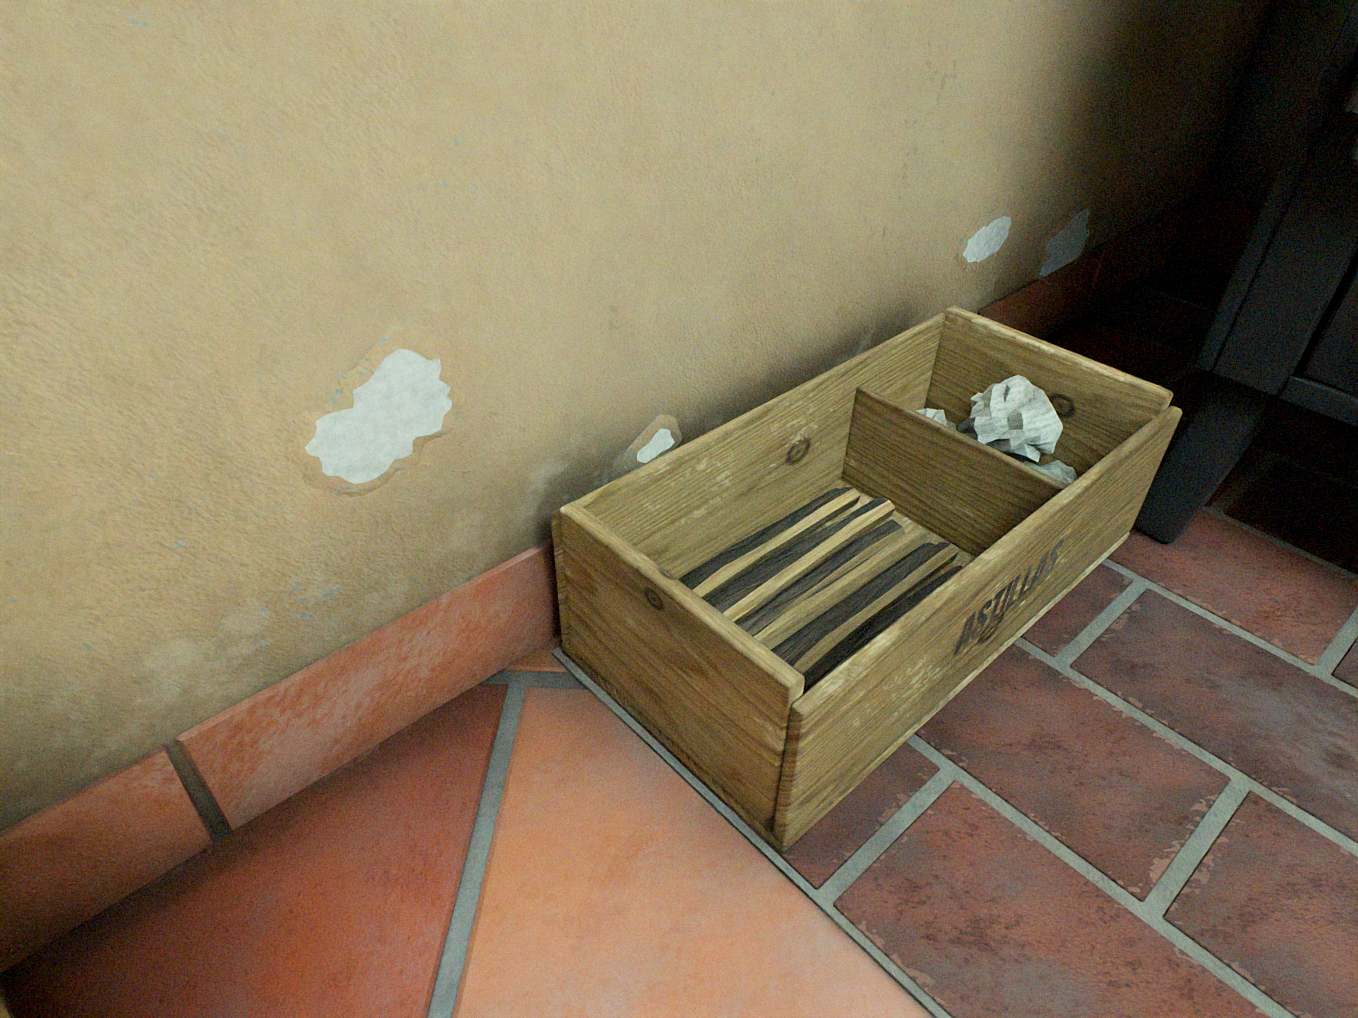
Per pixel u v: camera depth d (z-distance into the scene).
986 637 0.564
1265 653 0.613
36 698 0.394
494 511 0.529
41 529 0.361
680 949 0.457
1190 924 0.466
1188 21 0.846
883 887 0.478
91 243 0.326
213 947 0.455
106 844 0.451
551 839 0.503
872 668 0.448
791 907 0.475
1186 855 0.498
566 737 0.557
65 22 0.293
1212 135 1.026
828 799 0.500
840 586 0.610
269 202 0.361
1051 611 0.641
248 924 0.464
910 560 0.646
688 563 0.645
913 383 0.751
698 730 0.503
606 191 0.473
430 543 0.506
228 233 0.356
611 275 0.504
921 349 0.732
